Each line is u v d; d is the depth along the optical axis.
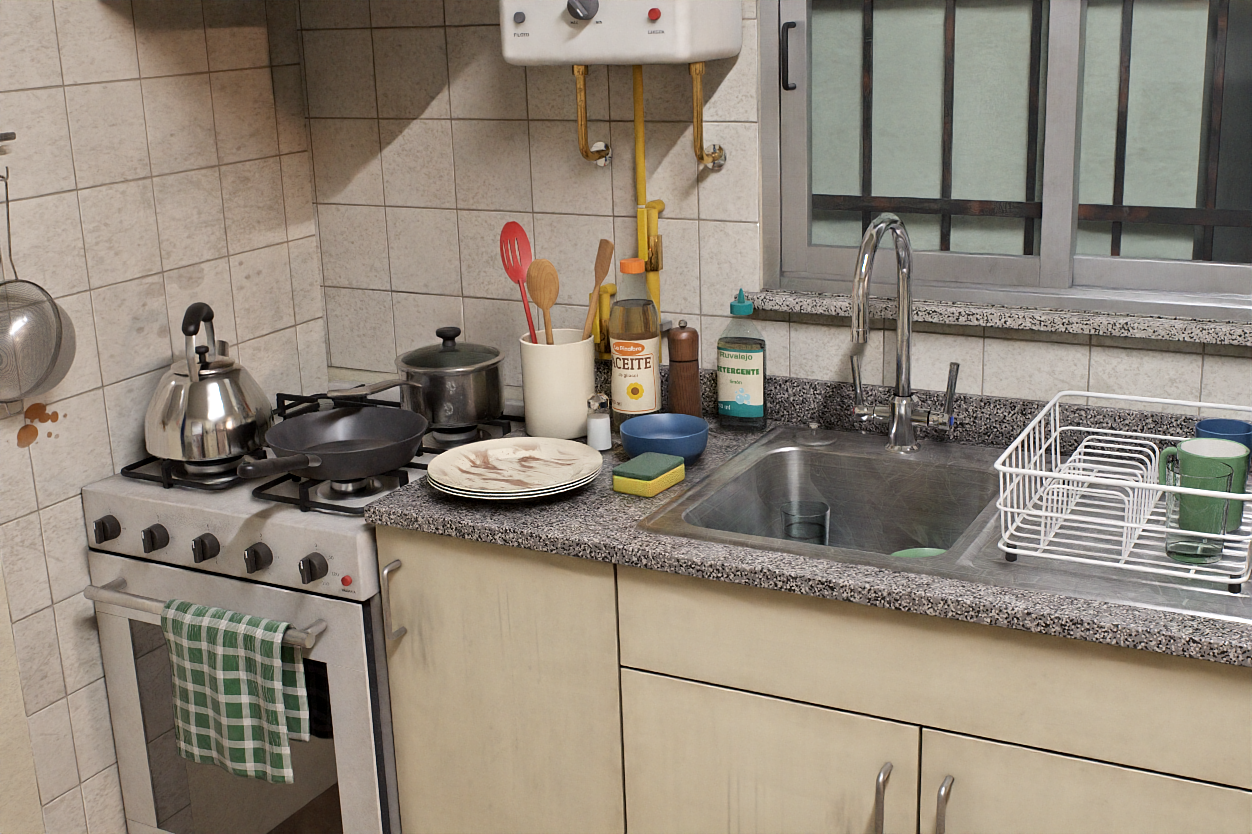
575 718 1.987
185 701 2.190
